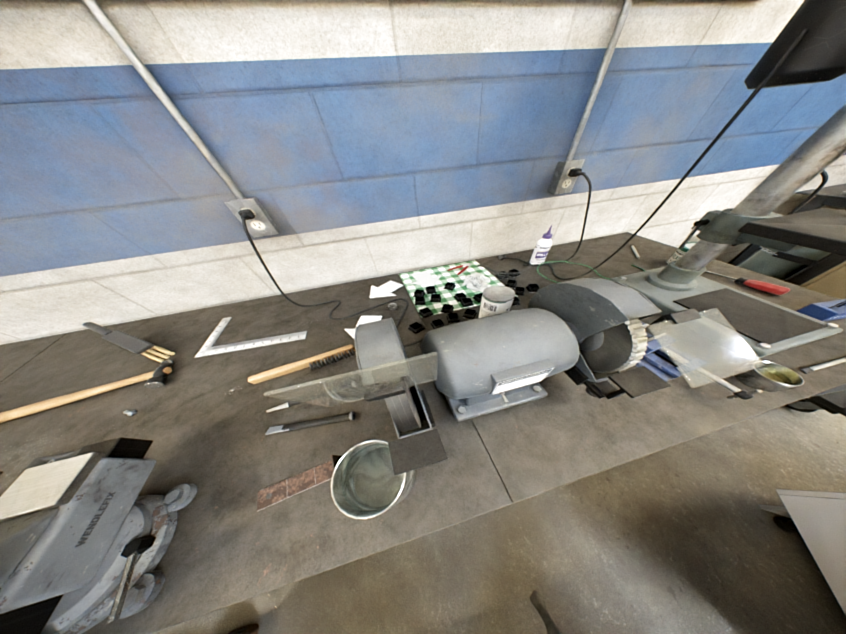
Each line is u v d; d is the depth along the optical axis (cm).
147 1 35.6
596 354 38.4
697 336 56.0
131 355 64.4
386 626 68.3
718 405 42.8
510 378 29.6
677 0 50.8
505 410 44.8
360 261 84.6
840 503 66.0
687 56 59.7
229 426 46.1
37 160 45.5
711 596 68.5
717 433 102.5
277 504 35.6
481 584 73.3
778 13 57.4
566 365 33.3
